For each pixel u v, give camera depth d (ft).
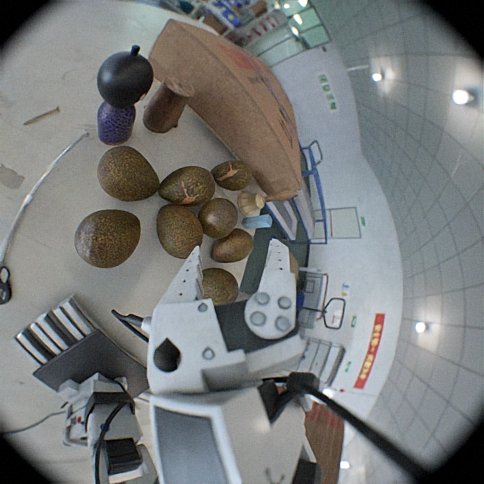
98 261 0.259
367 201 11.156
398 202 6.496
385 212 9.041
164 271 0.650
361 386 3.532
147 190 0.451
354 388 3.836
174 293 0.202
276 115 0.753
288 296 0.165
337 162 16.281
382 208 9.430
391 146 4.826
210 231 0.662
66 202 0.241
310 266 13.735
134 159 0.328
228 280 0.655
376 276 8.069
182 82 0.312
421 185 2.767
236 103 0.508
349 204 12.939
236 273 1.120
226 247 0.794
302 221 5.189
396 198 6.746
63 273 0.231
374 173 10.858
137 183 0.379
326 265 12.482
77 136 0.196
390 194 7.860
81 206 0.305
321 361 7.721
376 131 6.129
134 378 0.300
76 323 0.205
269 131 0.649
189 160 0.753
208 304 0.168
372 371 3.808
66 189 0.230
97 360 0.205
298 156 1.150
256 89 0.517
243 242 0.802
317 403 2.695
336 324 8.909
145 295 0.551
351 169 14.021
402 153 3.728
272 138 0.693
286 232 6.810
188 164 0.750
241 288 4.851
